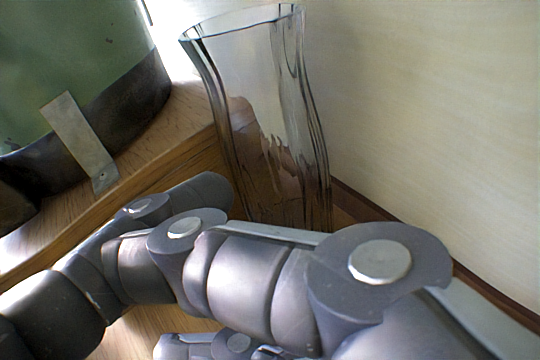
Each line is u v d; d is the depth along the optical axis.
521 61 0.075
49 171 0.154
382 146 0.181
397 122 0.155
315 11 0.146
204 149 0.199
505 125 0.091
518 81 0.078
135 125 0.191
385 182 0.201
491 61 0.082
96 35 0.136
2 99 0.114
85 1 0.123
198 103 0.217
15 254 0.139
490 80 0.086
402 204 0.199
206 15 0.250
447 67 0.101
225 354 0.056
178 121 0.203
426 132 0.140
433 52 0.103
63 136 0.143
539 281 0.117
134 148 0.191
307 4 0.146
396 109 0.150
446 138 0.129
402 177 0.181
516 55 0.075
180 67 0.432
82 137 0.155
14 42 0.106
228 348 0.058
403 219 0.208
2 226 0.144
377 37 0.125
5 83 0.111
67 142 0.147
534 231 0.104
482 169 0.116
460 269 0.172
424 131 0.141
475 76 0.091
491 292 0.150
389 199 0.209
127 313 0.228
